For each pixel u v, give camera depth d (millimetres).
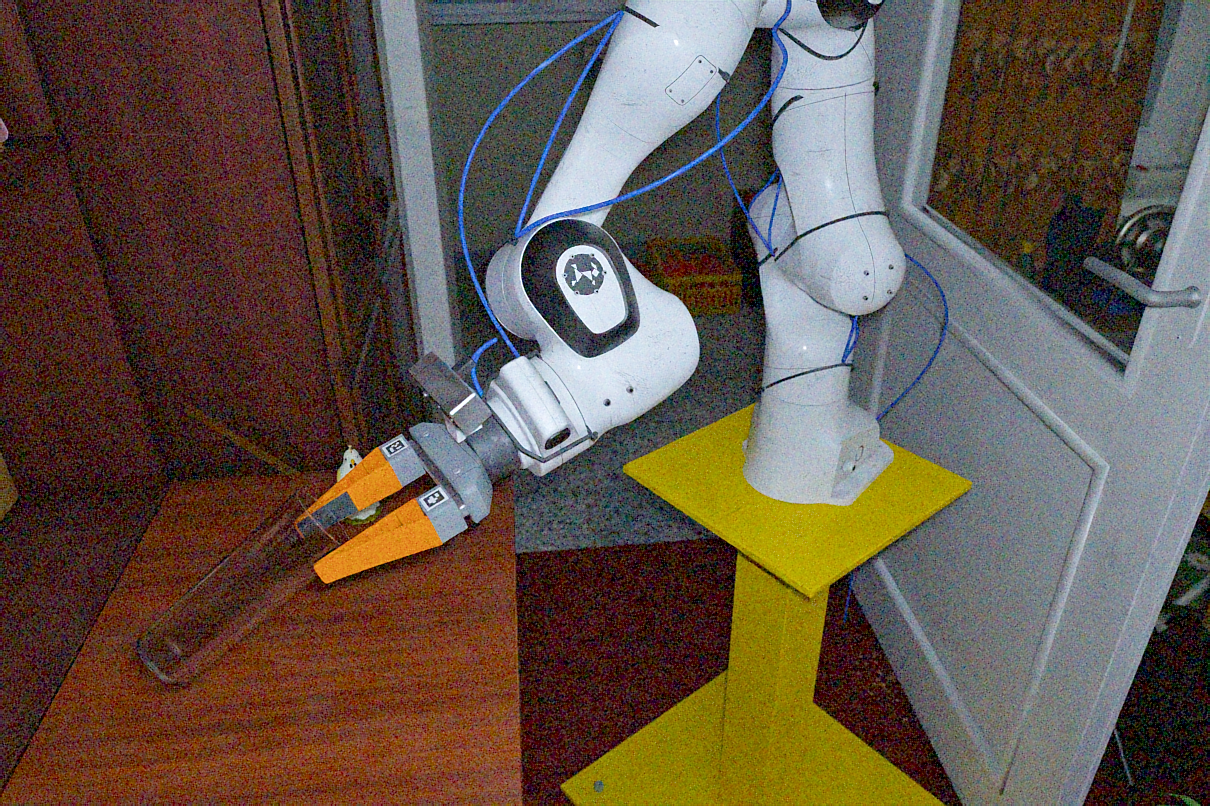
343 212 1175
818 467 1147
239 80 936
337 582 987
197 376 1098
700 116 3564
